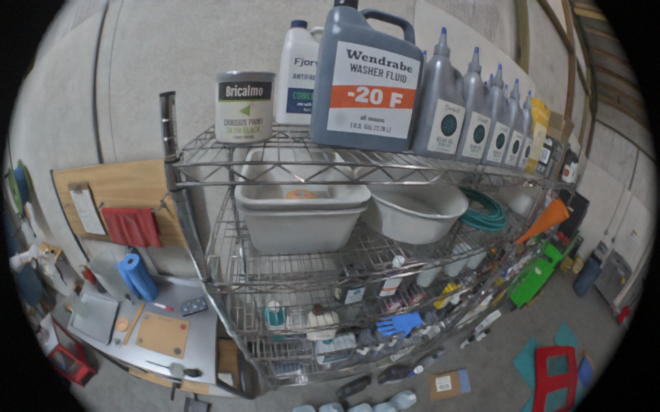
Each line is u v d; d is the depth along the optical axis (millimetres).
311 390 1105
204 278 348
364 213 600
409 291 847
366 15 276
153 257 822
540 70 916
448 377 1104
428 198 757
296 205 395
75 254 625
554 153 553
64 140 368
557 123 620
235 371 1009
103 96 410
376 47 278
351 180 314
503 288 1316
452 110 345
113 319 506
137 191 612
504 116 386
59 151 367
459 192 627
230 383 856
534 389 577
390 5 546
